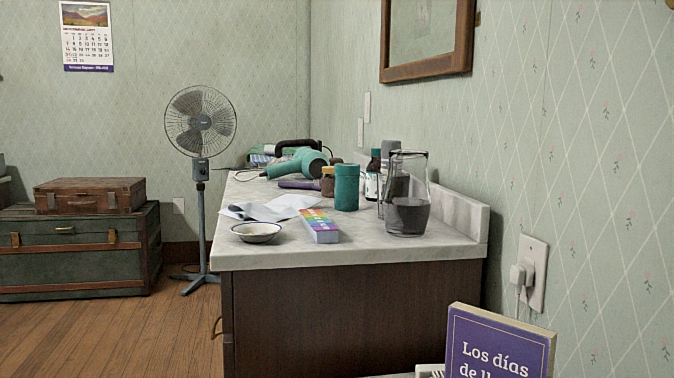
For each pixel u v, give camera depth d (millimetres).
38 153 3109
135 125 3191
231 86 3262
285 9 3240
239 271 814
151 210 2928
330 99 2586
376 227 978
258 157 2254
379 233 932
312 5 3182
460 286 899
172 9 3109
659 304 541
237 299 822
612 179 608
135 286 2774
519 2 804
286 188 1423
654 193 545
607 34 611
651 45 545
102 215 2707
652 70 545
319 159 1559
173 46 3149
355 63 1993
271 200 1167
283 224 993
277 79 3311
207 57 3201
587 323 658
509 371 596
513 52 826
